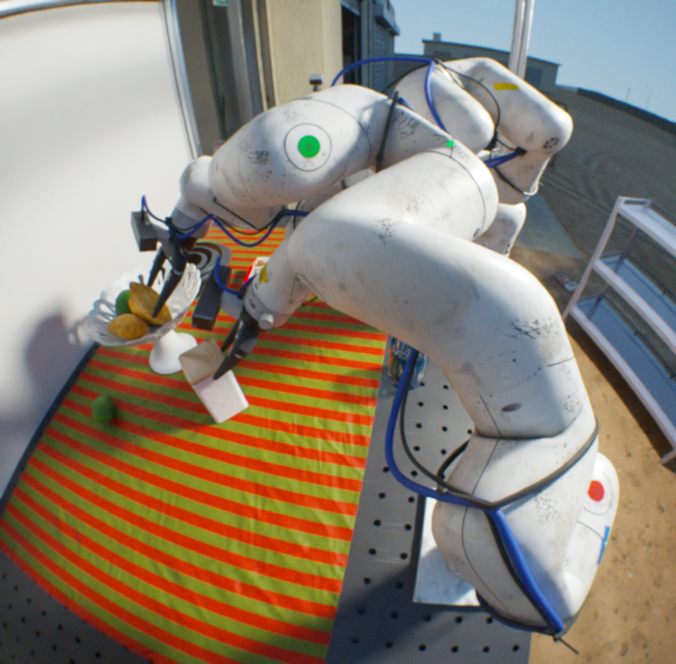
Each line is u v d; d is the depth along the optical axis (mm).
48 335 629
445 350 170
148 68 701
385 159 261
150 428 620
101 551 437
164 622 370
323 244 167
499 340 157
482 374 171
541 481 146
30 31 296
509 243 633
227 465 573
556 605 147
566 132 316
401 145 239
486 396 179
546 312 159
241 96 1716
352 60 4824
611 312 1887
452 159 208
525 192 495
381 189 188
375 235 153
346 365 726
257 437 613
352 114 223
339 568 452
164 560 444
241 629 379
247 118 1834
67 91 481
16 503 465
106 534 461
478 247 153
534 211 3295
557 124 302
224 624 382
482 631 365
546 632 154
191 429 622
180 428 623
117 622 354
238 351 465
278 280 408
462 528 158
